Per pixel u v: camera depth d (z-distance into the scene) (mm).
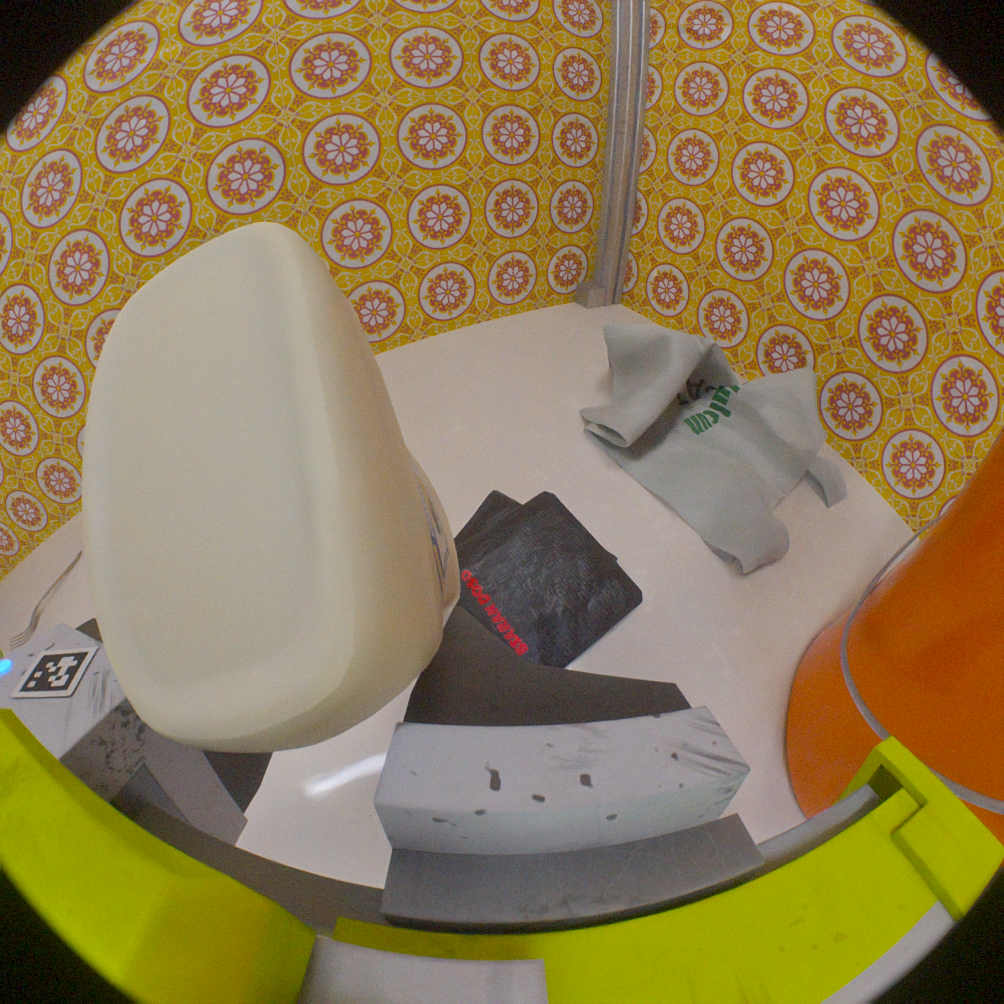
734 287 366
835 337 276
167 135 121
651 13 150
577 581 224
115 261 175
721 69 168
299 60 135
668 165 330
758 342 376
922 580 92
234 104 140
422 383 404
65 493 266
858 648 126
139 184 139
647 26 171
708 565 251
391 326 438
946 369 164
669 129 288
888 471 271
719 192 300
